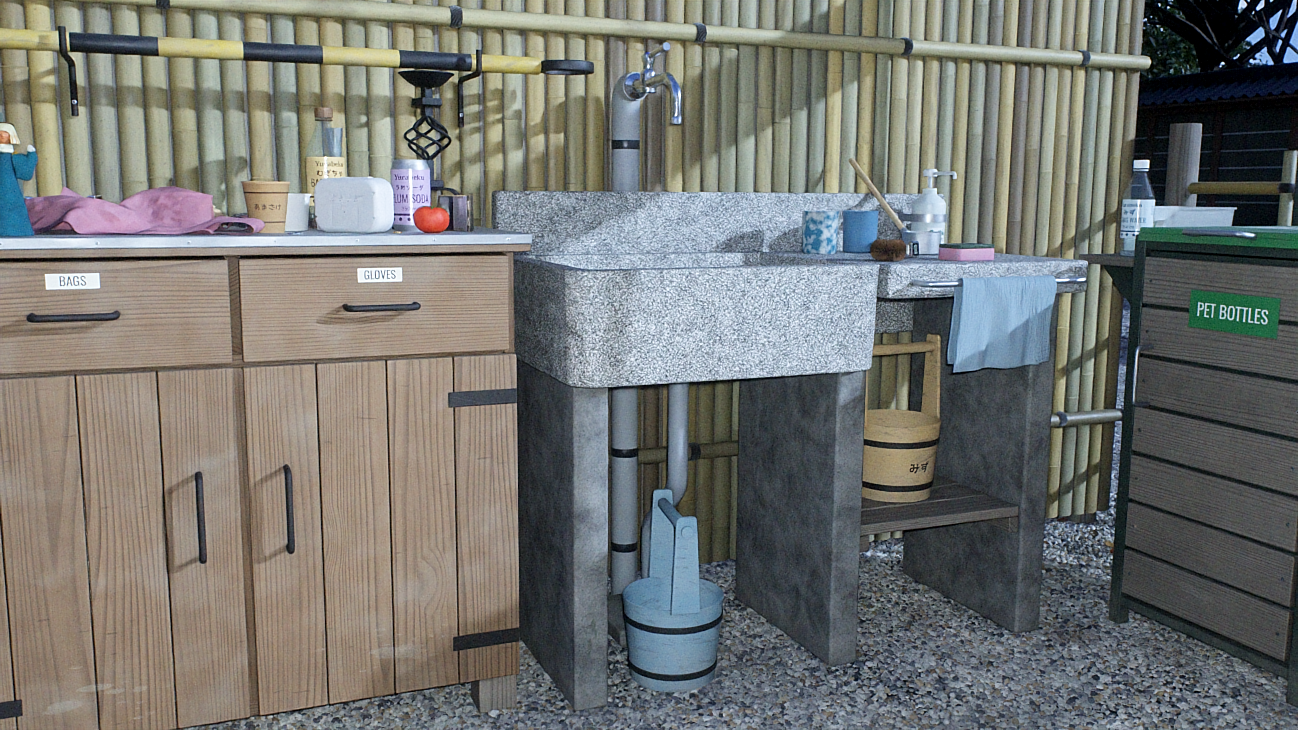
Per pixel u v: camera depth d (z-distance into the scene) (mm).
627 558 2574
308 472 1830
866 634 2422
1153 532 2374
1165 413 2330
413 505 1905
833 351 2093
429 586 1936
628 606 2145
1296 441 2068
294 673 1868
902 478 2396
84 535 1716
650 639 2118
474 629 1978
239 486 1812
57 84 2089
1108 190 3075
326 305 1804
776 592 2436
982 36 2842
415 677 1949
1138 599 2458
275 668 1854
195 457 1761
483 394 1922
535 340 2101
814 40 2634
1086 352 3121
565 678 2087
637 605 2120
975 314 2128
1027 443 2362
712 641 2151
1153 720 2039
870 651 2354
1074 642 2392
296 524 1835
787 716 2037
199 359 1743
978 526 2519
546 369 2051
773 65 2640
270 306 1772
